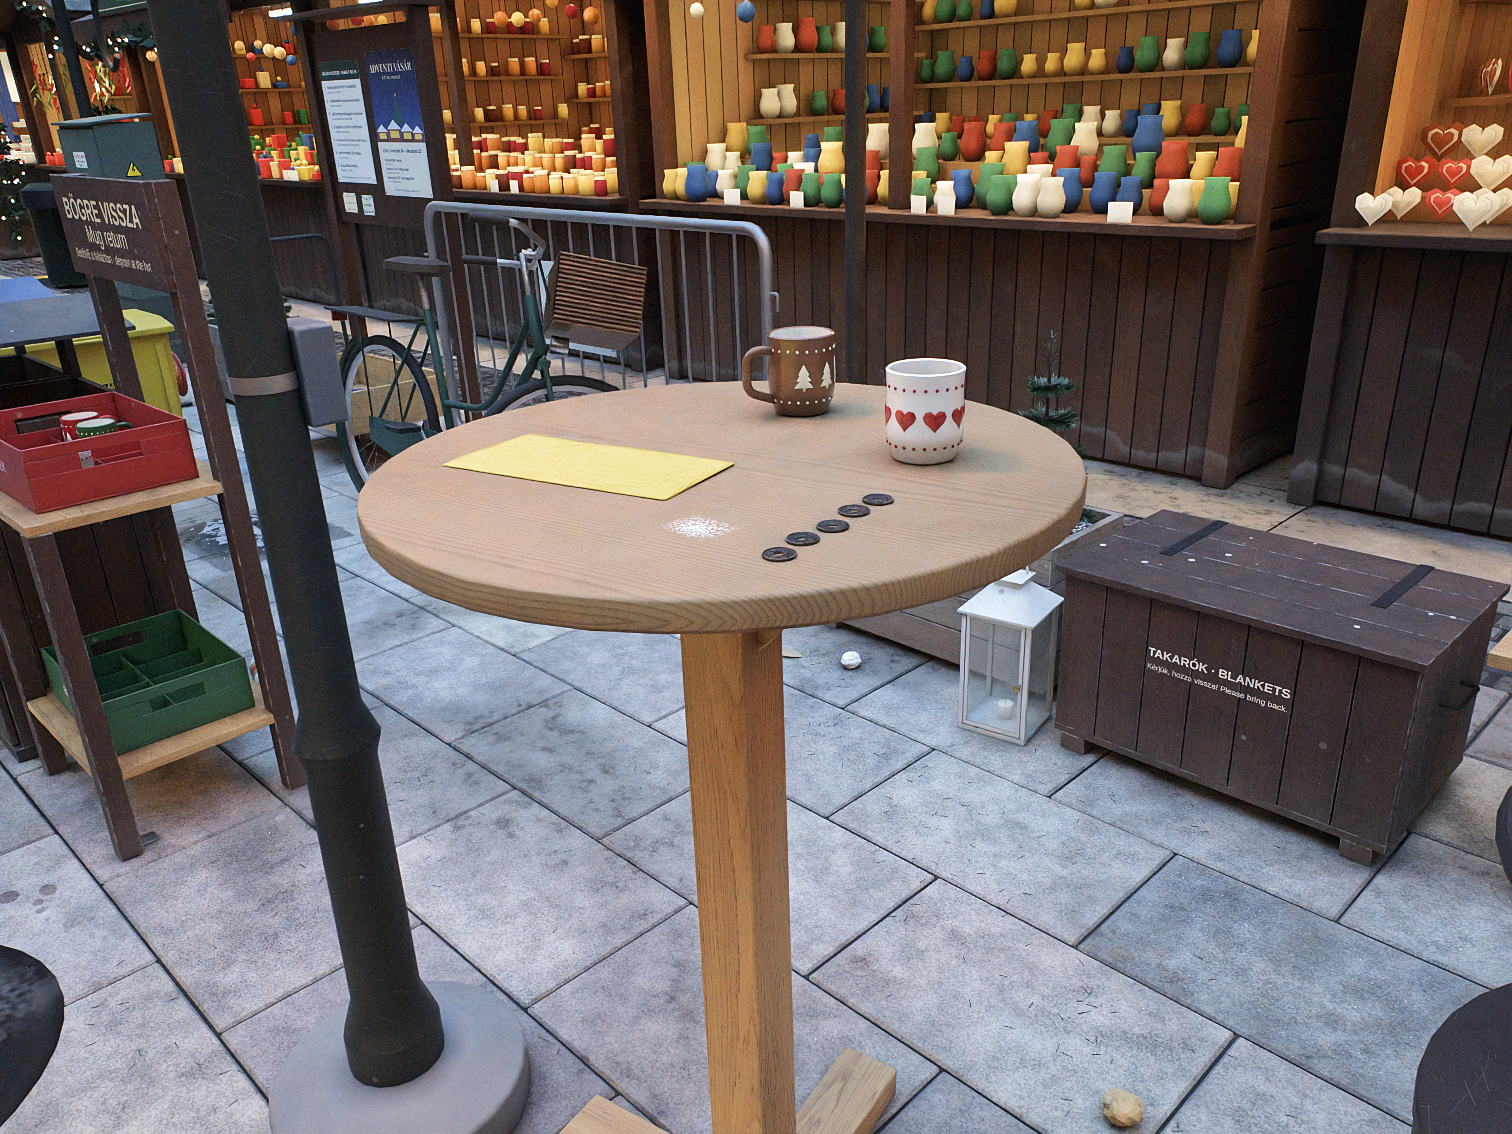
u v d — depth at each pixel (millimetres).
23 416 2512
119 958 2160
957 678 3059
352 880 1603
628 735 2844
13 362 3417
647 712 2948
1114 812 2473
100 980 2108
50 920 2271
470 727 2907
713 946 1358
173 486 2364
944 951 2090
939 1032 1913
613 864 2364
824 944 2118
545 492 1073
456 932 2188
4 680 2759
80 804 2649
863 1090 1744
